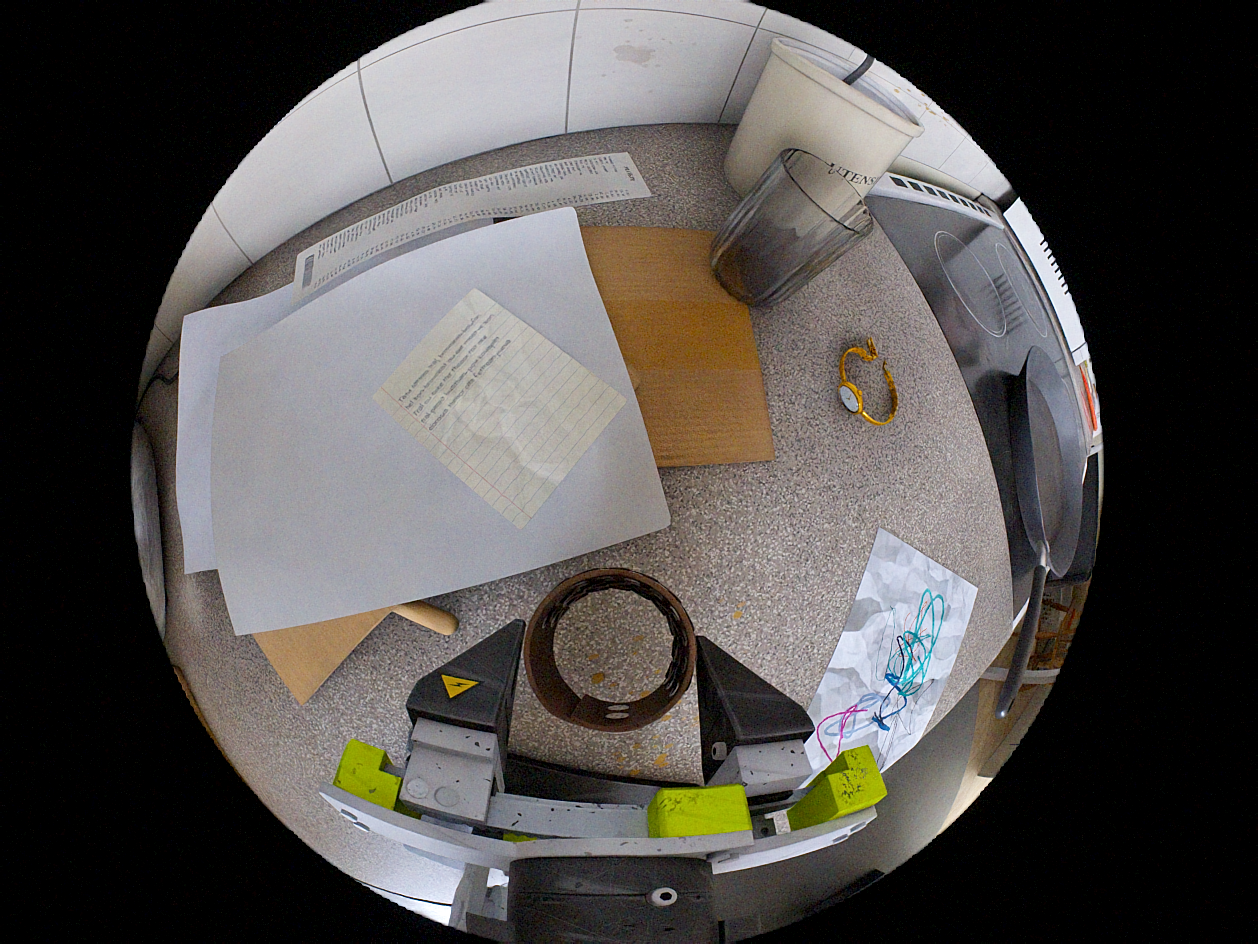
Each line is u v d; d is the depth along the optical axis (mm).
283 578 184
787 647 233
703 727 128
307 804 166
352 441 213
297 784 170
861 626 239
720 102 273
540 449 226
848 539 248
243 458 198
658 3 129
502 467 221
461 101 203
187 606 180
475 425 224
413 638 210
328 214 245
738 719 107
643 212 272
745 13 132
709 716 125
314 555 191
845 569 245
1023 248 418
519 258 242
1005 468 294
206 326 188
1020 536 285
